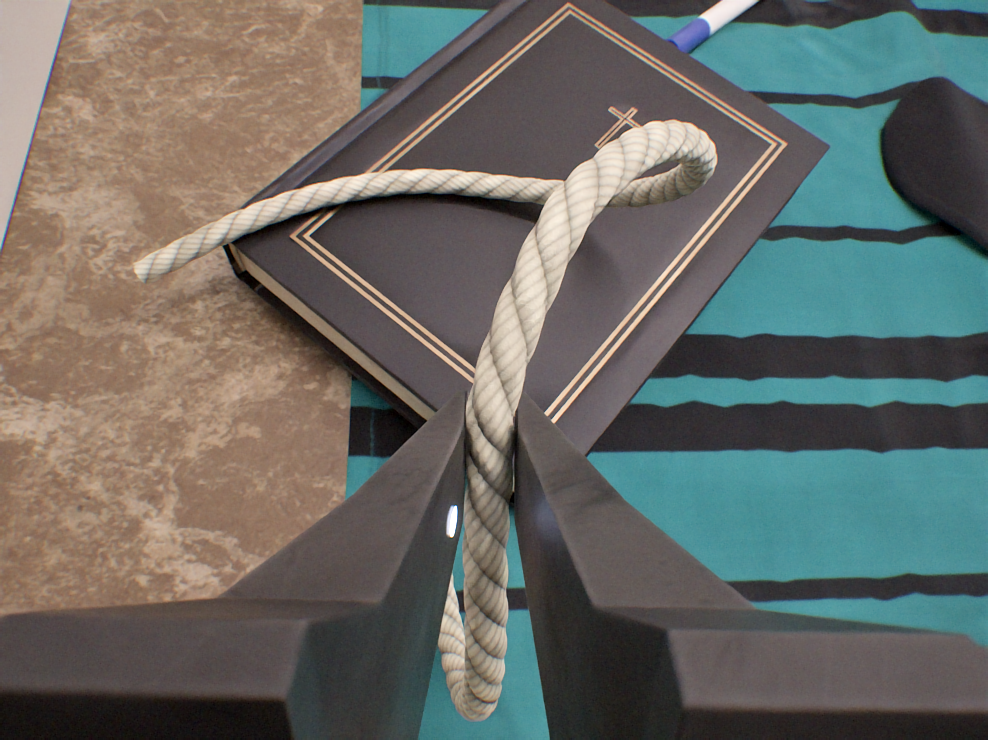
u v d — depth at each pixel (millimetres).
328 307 227
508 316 112
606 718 68
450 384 220
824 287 287
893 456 259
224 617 52
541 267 113
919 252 297
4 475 229
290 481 237
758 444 256
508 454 119
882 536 247
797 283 287
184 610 57
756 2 348
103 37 307
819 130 322
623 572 77
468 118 264
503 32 283
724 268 247
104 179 278
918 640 50
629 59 284
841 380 270
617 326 234
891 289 290
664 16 341
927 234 299
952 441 264
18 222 266
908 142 313
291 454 240
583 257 243
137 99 295
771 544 242
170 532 226
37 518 224
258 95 301
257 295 263
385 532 83
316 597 72
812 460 256
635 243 248
